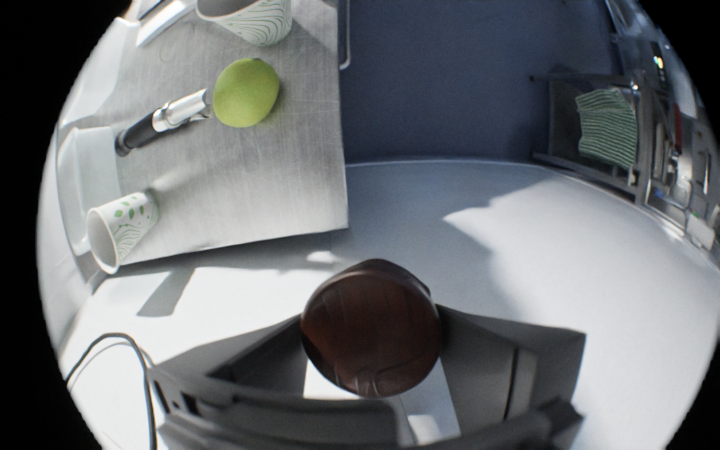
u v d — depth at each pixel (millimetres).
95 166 108
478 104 1048
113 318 125
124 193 160
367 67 864
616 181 642
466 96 1016
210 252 297
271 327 74
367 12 705
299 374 81
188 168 190
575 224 353
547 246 280
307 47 169
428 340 82
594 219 381
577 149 1092
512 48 887
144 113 129
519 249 278
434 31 808
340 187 251
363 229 349
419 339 82
